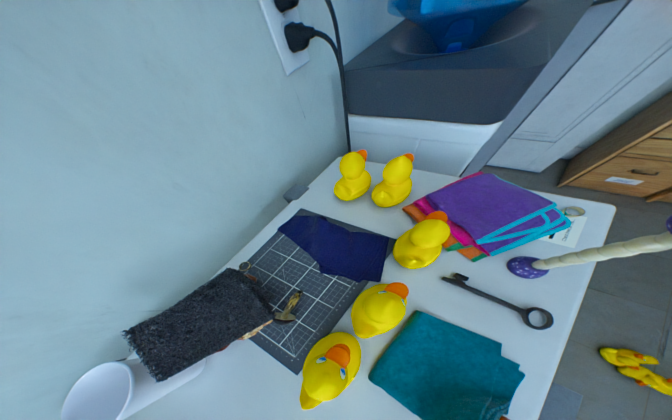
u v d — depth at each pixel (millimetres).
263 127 295
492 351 182
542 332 187
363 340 214
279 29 233
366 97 310
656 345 731
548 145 1023
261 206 392
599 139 1049
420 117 301
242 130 273
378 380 183
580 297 196
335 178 350
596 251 145
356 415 184
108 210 210
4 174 150
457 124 289
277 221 327
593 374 727
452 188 252
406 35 304
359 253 261
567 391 174
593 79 748
